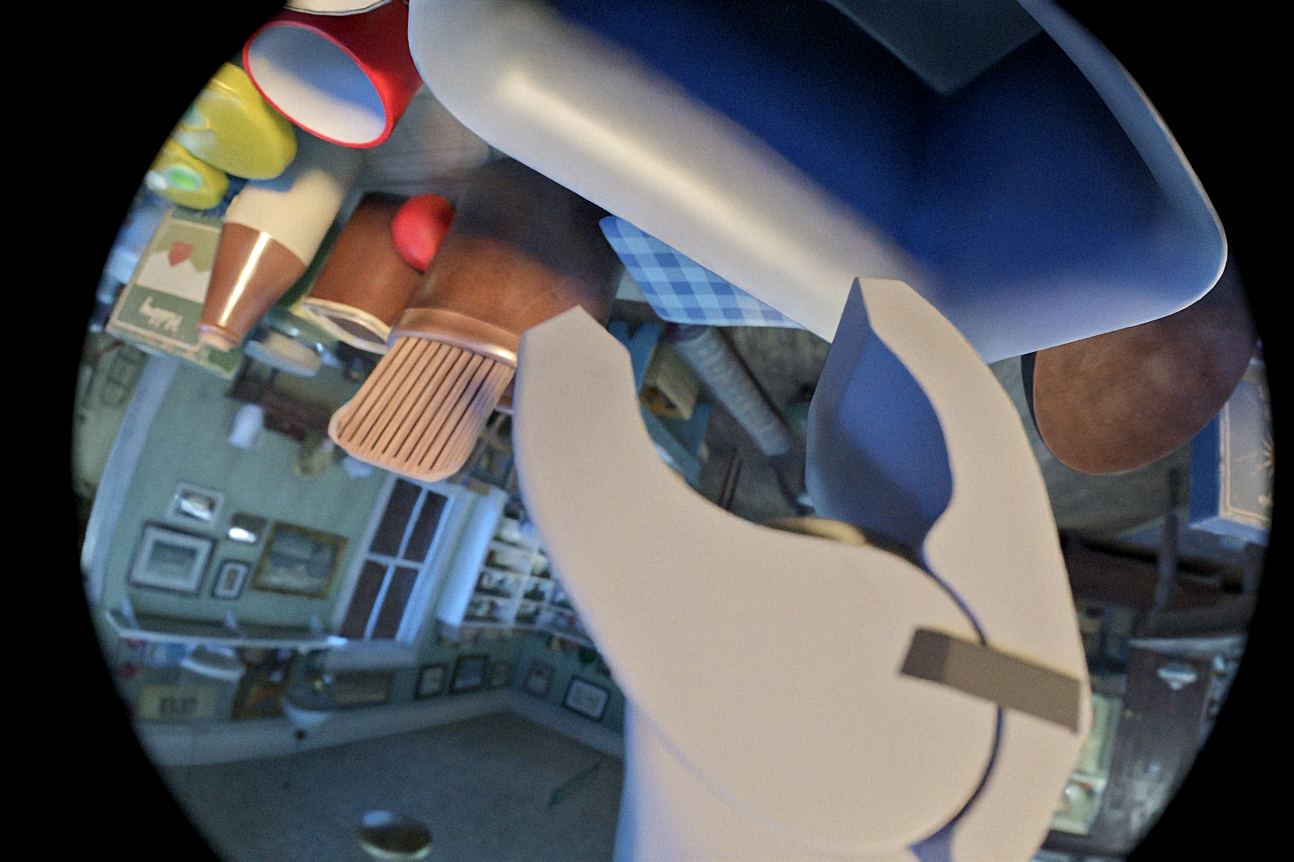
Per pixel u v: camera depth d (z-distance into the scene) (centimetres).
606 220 32.2
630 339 242.1
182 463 267.3
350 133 23.8
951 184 20.7
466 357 33.1
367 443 29.7
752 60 17.8
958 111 21.2
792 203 18.4
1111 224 14.1
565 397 10.2
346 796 325.6
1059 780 6.2
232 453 295.6
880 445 11.9
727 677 7.1
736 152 17.4
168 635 247.8
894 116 20.7
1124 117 9.1
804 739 6.7
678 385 247.6
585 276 35.6
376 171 40.8
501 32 13.6
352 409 30.7
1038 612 7.4
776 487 432.4
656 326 219.6
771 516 562.5
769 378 239.0
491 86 14.3
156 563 258.8
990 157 18.9
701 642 7.3
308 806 295.2
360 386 376.8
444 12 11.5
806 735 6.7
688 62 16.6
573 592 7.8
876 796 6.3
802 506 350.9
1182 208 10.5
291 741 358.7
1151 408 26.6
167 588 265.9
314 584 368.7
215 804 248.1
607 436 9.3
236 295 33.1
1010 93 18.4
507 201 33.7
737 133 17.4
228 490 297.1
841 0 19.4
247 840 233.0
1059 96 16.3
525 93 14.7
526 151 15.6
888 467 11.7
